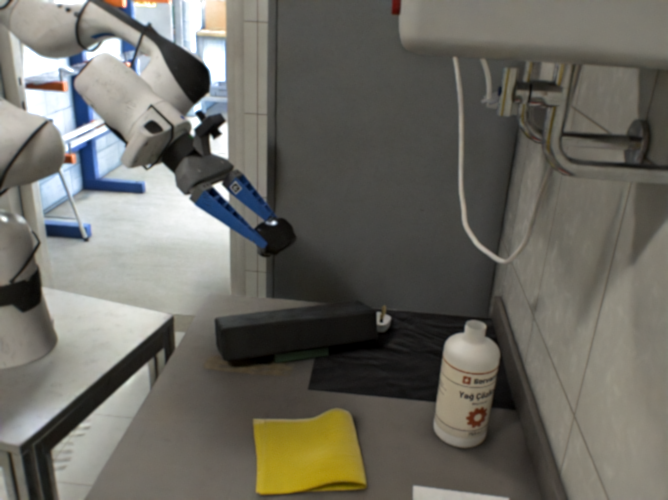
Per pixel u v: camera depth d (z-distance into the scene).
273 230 0.928
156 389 1.009
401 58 1.203
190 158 0.927
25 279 1.010
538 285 0.990
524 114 0.632
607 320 0.690
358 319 1.110
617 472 0.630
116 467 0.847
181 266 3.420
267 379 1.049
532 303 1.018
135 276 3.281
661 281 0.568
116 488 0.812
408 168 1.285
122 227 3.897
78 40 1.035
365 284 1.396
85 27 1.031
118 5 4.016
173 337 1.221
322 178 1.310
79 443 2.108
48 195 4.066
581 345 0.767
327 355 1.118
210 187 0.910
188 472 0.845
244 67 2.319
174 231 3.878
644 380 0.586
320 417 0.940
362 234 1.350
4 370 1.015
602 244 0.724
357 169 1.296
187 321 2.882
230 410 0.970
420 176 1.289
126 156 0.887
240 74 2.415
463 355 0.863
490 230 1.320
